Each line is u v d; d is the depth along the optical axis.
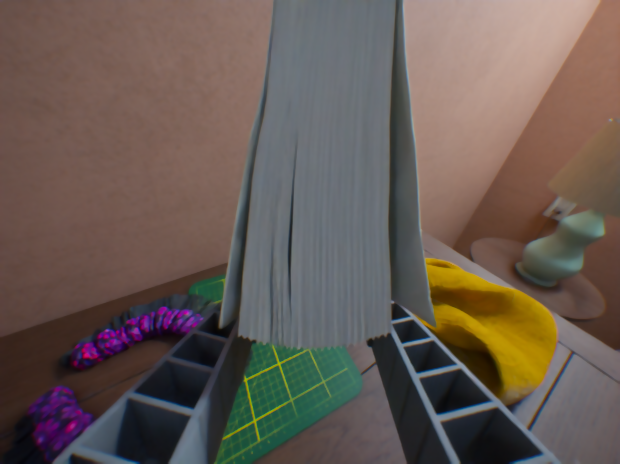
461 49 0.550
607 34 0.784
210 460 0.051
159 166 0.345
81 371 0.307
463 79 0.615
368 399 0.303
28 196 0.286
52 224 0.314
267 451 0.254
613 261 0.914
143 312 0.379
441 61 0.536
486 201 1.243
